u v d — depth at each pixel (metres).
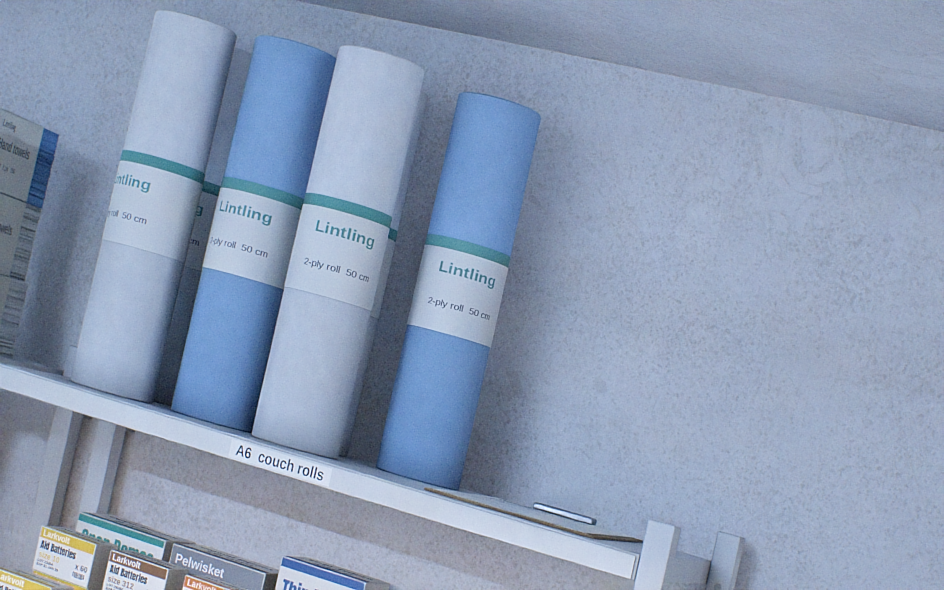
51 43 3.197
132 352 2.643
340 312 2.530
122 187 2.661
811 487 2.680
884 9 2.135
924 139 2.683
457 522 2.338
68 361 3.029
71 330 3.117
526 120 2.662
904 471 2.639
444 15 2.846
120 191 2.663
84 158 3.147
